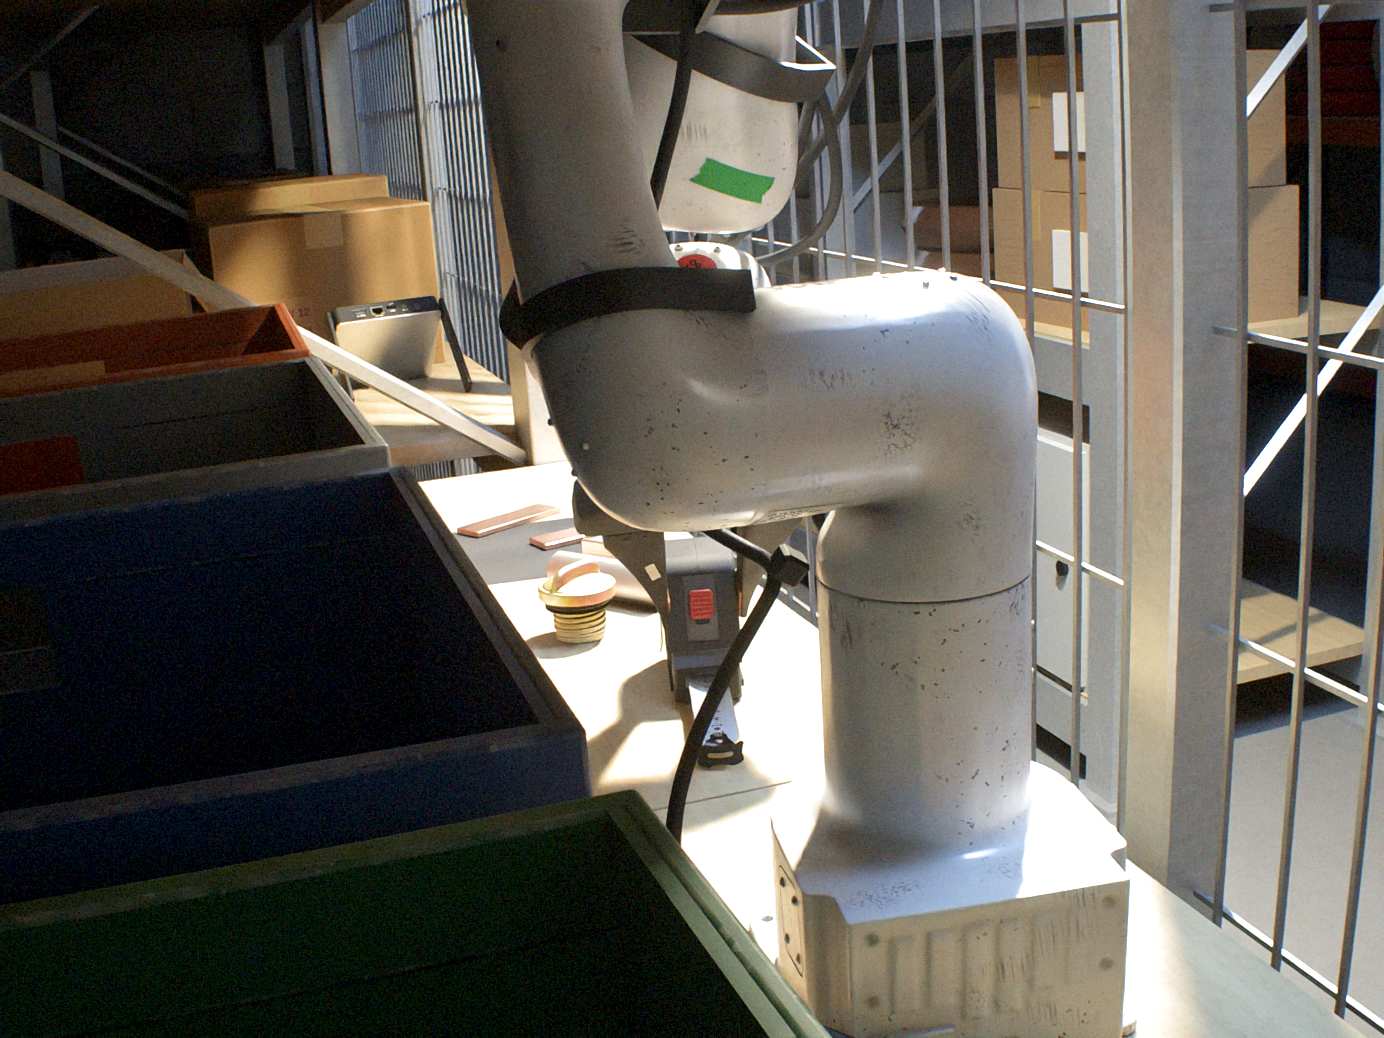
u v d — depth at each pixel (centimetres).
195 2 365.3
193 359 135.9
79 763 67.0
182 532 65.9
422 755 37.5
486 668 47.0
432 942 33.4
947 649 54.4
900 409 51.2
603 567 111.9
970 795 56.1
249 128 467.4
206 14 404.1
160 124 458.6
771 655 99.8
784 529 87.1
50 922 30.5
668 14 58.7
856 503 53.7
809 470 50.9
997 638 54.9
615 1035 35.4
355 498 67.8
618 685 96.6
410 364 199.0
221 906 31.6
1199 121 68.9
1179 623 75.4
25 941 30.4
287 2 366.0
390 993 33.3
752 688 94.6
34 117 446.1
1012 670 55.7
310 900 32.2
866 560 54.5
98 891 31.4
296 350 107.3
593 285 48.4
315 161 472.5
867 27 67.8
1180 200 69.7
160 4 359.0
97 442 99.7
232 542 66.7
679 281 48.9
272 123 458.9
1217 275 71.2
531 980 34.4
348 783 37.0
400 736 71.2
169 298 159.3
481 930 33.7
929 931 53.0
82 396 98.7
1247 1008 57.6
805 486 51.3
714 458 49.4
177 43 454.2
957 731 55.3
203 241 205.5
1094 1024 55.2
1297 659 68.7
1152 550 76.1
